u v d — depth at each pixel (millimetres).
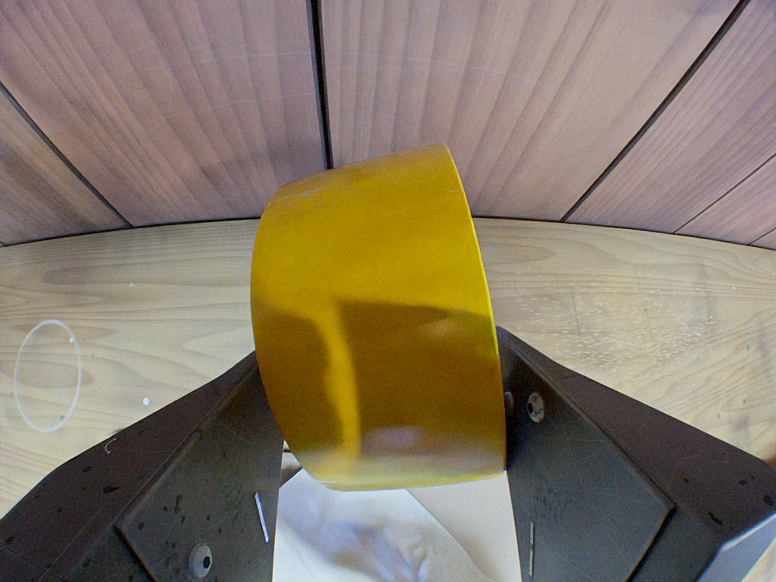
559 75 128
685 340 226
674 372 217
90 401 183
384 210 73
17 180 147
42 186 161
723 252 263
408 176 77
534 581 57
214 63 117
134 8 81
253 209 229
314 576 134
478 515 178
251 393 69
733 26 74
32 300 201
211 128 153
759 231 245
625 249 249
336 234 73
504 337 85
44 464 162
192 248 224
